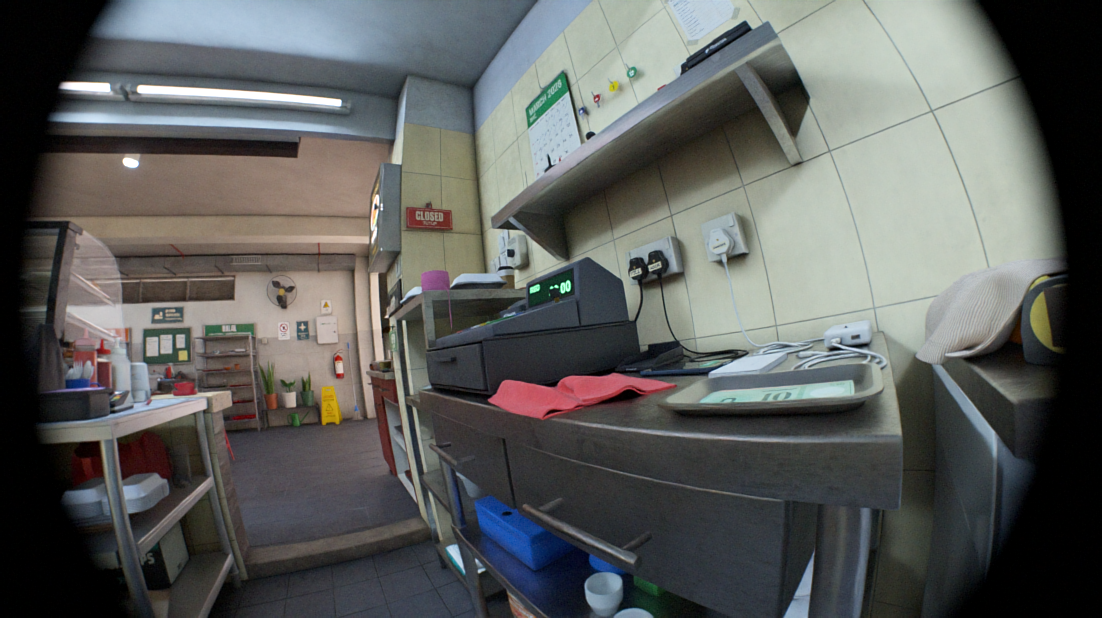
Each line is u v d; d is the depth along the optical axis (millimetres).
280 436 3543
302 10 930
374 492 1950
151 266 3087
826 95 436
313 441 3366
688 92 480
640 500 257
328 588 889
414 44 1321
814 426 158
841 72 402
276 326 4573
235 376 3992
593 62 946
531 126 1226
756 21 512
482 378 548
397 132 1591
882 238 393
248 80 1158
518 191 1334
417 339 1338
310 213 3487
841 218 452
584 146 695
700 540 205
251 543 1092
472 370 578
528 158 1271
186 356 3526
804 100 473
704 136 674
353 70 1371
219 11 762
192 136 1059
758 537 168
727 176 641
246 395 4043
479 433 527
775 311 571
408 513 1650
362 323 5242
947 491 217
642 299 792
